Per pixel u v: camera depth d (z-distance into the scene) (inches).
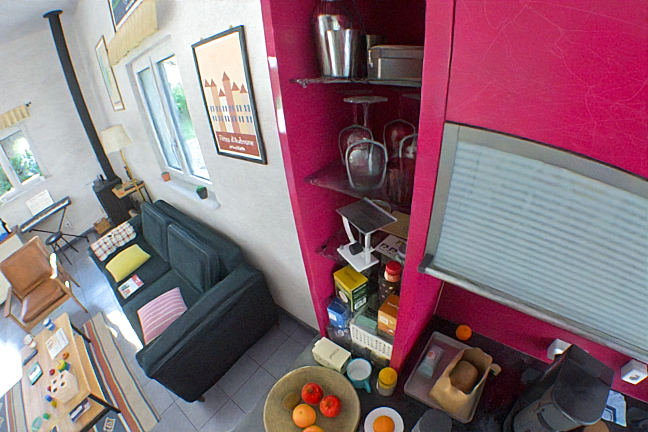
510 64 9.29
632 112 7.21
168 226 74.43
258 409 31.55
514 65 9.22
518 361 35.39
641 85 6.42
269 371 70.93
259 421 30.26
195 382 55.71
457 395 27.76
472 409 30.03
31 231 98.29
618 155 8.49
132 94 68.16
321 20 15.15
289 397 31.24
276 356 74.80
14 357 60.45
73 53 85.41
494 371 33.78
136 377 65.21
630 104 7.11
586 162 9.60
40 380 43.82
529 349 35.39
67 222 117.27
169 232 73.42
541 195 22.98
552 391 20.01
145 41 46.62
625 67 6.48
